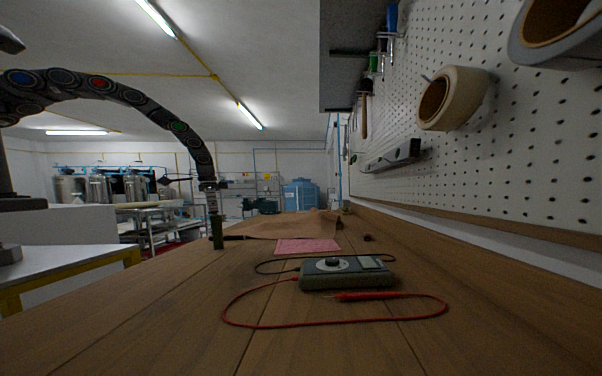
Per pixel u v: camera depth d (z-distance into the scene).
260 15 1.506
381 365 0.185
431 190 0.427
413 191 0.508
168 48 1.838
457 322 0.242
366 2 0.604
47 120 3.606
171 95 2.735
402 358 0.192
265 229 0.810
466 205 0.327
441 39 0.376
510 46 0.184
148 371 0.182
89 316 0.264
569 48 0.139
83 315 0.266
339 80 1.035
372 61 0.695
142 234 2.101
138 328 0.240
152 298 0.307
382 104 0.721
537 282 0.223
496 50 0.264
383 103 0.710
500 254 0.283
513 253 0.273
